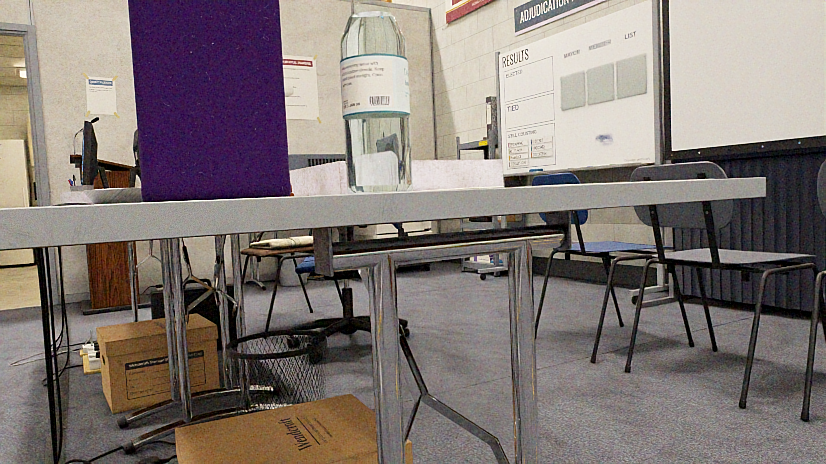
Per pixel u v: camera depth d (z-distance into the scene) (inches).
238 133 19.44
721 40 127.65
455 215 20.02
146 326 91.04
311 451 42.73
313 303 164.41
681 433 67.20
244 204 16.47
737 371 88.28
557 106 172.16
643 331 115.29
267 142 19.82
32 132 179.93
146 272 197.01
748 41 122.69
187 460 42.19
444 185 42.36
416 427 72.53
